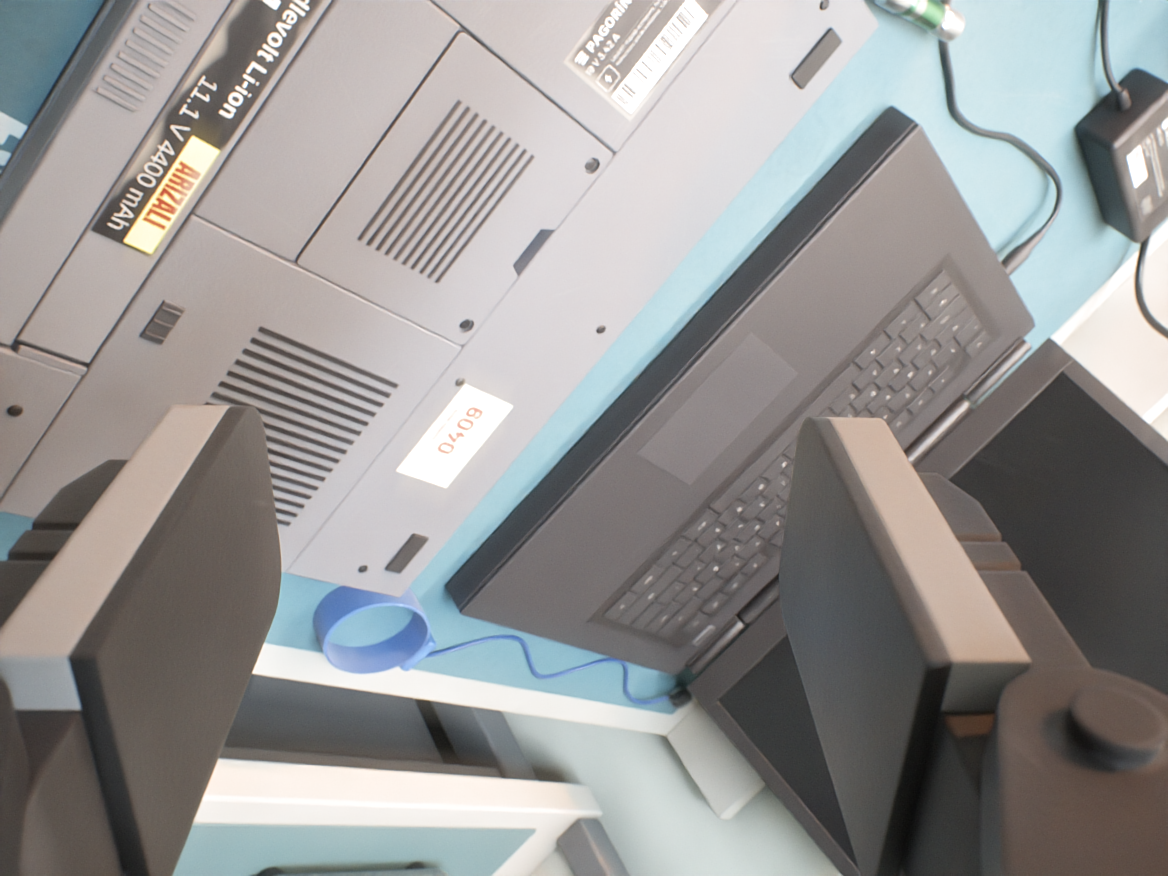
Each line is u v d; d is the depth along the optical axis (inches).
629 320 18.06
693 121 15.90
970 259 22.44
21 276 12.42
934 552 2.93
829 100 18.66
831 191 19.55
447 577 22.20
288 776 24.84
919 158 19.45
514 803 30.67
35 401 13.54
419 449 17.57
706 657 28.13
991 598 2.74
